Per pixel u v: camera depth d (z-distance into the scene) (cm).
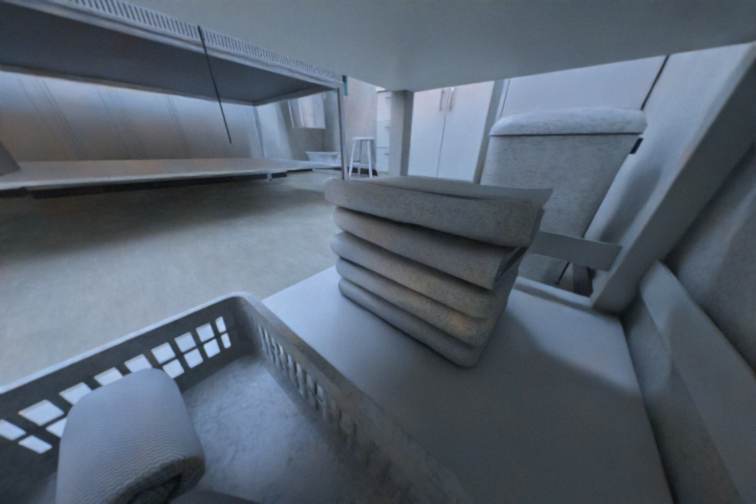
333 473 14.7
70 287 56.1
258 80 130.5
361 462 14.0
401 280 21.9
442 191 20.6
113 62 106.2
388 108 207.0
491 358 23.3
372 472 13.6
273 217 114.2
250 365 21.8
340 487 14.1
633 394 20.1
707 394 14.0
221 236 89.2
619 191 56.1
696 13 15.3
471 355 20.8
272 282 60.0
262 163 150.2
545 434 17.1
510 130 44.5
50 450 14.4
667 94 49.6
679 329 18.3
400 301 23.5
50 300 51.4
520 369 22.2
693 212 22.7
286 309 29.6
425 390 20.1
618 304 29.2
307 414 17.7
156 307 49.9
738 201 19.3
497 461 15.6
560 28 17.6
